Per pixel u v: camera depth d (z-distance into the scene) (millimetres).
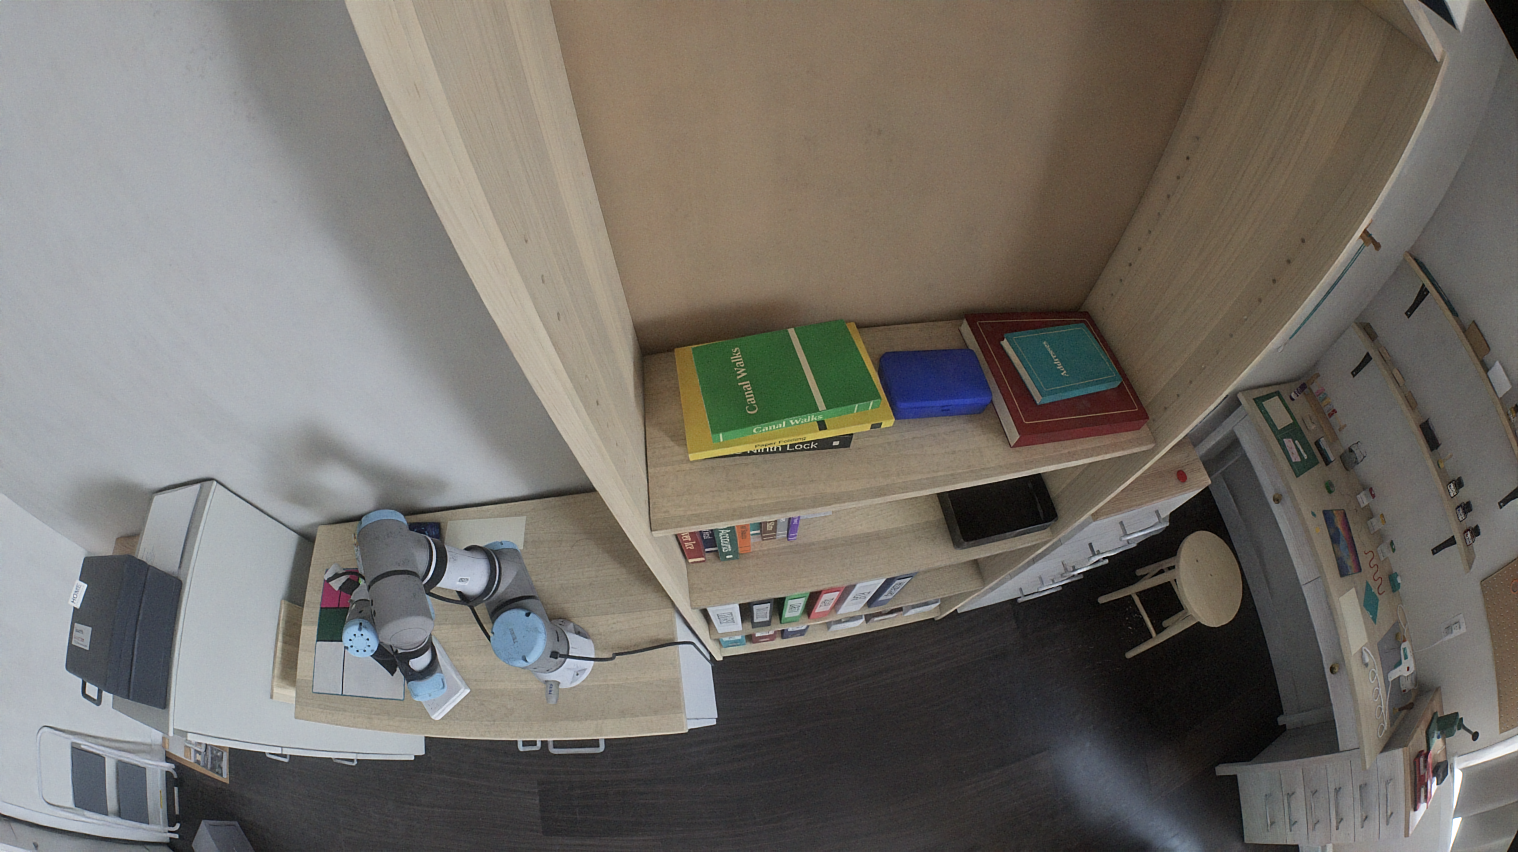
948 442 589
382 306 543
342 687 791
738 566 878
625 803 1282
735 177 471
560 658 743
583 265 383
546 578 926
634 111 393
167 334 439
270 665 813
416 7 115
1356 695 551
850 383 541
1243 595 1425
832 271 600
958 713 1377
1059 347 604
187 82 206
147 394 510
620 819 1254
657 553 579
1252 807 904
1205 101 337
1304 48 168
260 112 281
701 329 660
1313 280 274
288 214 390
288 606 918
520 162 241
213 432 649
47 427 424
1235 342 407
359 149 364
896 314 681
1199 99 344
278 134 311
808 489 566
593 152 422
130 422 543
